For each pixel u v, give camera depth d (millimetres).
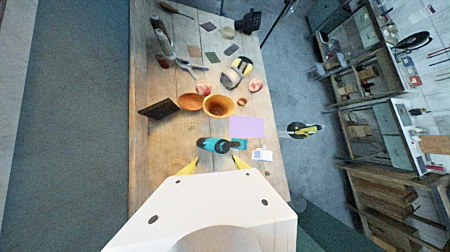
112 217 236
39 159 142
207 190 93
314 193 1629
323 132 1952
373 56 1698
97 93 230
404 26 1450
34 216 133
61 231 155
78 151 186
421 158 1221
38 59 150
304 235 1020
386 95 1608
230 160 460
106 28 271
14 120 126
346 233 962
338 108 2243
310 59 2248
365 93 1671
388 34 1404
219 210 72
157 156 379
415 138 1195
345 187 1869
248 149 496
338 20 2050
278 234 65
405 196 1333
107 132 245
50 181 150
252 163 490
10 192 119
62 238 156
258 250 53
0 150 116
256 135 511
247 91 555
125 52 334
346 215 1755
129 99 322
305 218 1153
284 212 69
